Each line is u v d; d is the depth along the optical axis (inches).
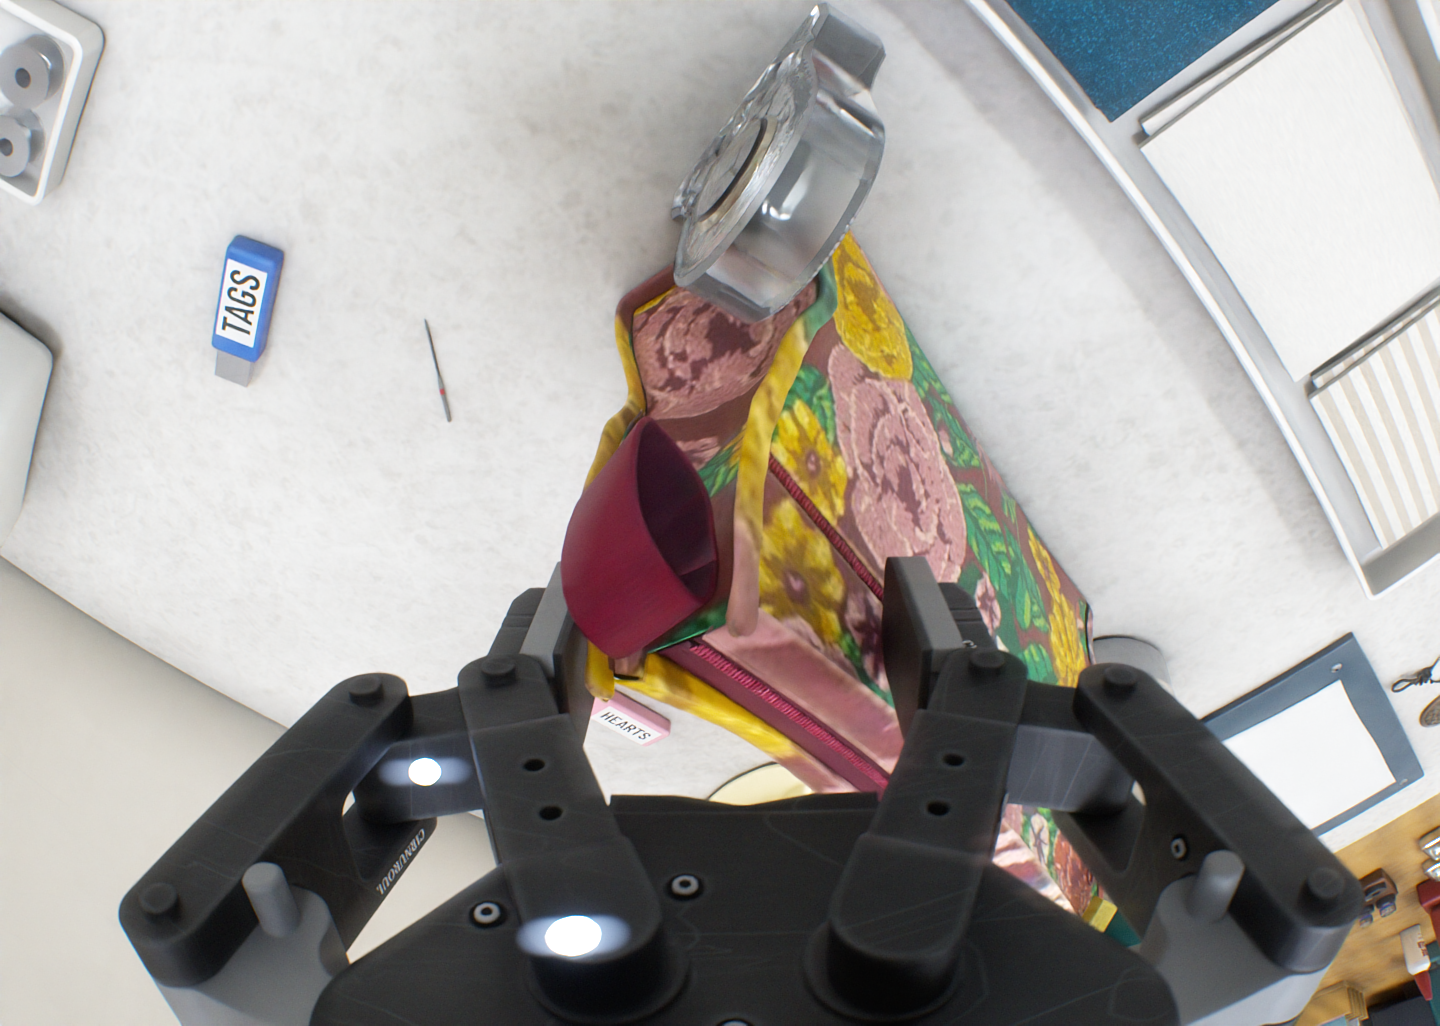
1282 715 14.57
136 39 7.26
